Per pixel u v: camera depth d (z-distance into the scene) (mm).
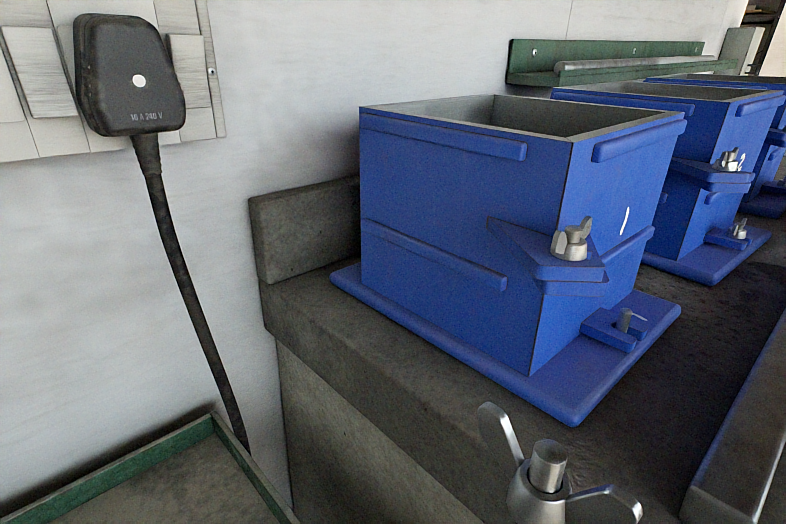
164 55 259
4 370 323
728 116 401
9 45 236
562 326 305
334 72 420
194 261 389
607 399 294
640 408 287
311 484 510
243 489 376
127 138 288
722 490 209
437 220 310
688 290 427
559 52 649
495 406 179
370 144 338
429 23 478
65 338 342
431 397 291
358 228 468
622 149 261
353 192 447
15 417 338
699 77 755
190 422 441
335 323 365
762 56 2254
